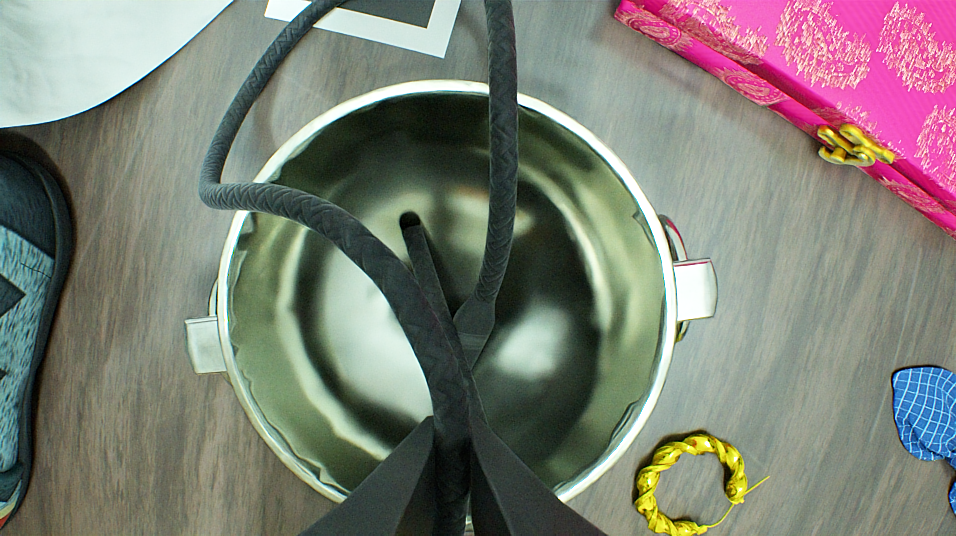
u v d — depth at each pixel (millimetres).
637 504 226
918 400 224
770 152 217
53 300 210
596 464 160
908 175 191
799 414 230
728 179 218
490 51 141
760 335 225
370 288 204
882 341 227
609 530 235
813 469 233
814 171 218
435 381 108
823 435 231
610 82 213
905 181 198
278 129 214
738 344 226
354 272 201
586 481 159
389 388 201
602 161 151
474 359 195
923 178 185
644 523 235
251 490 231
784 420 230
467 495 114
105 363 224
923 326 226
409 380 205
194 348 154
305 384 183
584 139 148
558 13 210
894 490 236
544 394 197
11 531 235
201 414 227
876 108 177
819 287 223
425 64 212
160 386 226
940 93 177
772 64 176
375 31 210
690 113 215
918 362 228
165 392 226
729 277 222
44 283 200
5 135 212
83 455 230
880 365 228
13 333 190
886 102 177
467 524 160
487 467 97
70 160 214
